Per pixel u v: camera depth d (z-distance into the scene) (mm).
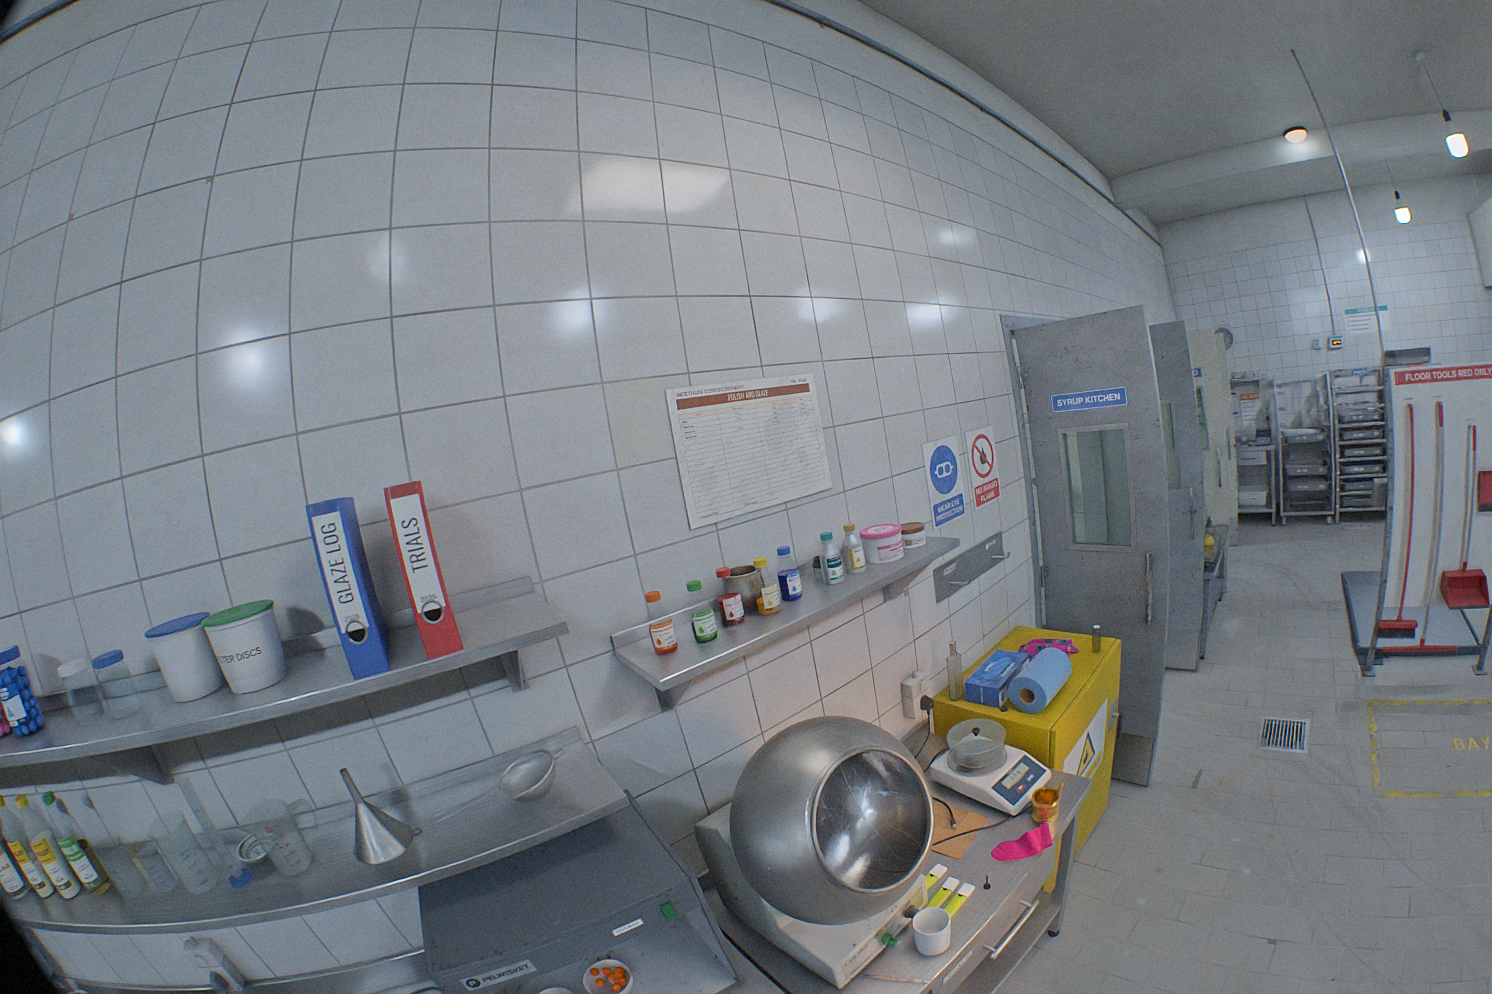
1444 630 1485
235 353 524
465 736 764
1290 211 3768
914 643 1582
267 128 499
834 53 1498
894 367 1567
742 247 1226
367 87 628
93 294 276
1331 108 1845
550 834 627
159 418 417
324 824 531
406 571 554
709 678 1115
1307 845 1038
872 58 1636
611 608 983
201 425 481
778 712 1232
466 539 810
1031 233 2354
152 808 272
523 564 876
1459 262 2201
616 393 1013
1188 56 1801
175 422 442
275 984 298
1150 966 935
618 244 1017
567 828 647
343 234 649
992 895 879
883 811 947
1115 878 1389
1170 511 2594
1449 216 2146
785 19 1358
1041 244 2426
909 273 1648
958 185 1919
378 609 629
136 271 349
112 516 335
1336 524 3677
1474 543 1169
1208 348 3214
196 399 473
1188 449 2465
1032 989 1033
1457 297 2333
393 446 730
